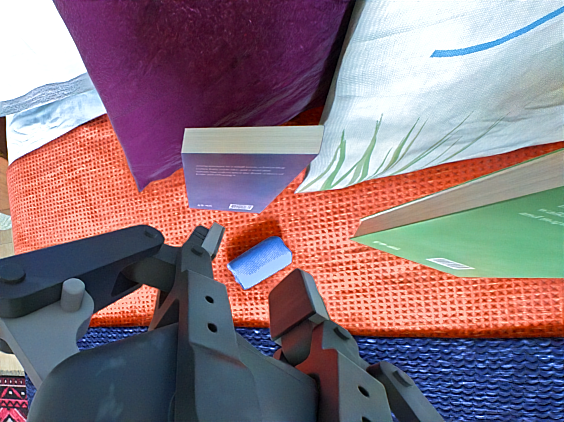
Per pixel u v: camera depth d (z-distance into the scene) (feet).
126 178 1.496
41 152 1.690
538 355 0.961
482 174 1.020
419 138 0.774
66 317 0.170
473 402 1.033
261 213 1.276
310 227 1.212
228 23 0.770
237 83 0.917
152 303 1.493
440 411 1.067
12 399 4.395
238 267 1.157
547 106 0.717
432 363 1.059
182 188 1.397
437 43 0.632
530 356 0.968
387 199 1.117
